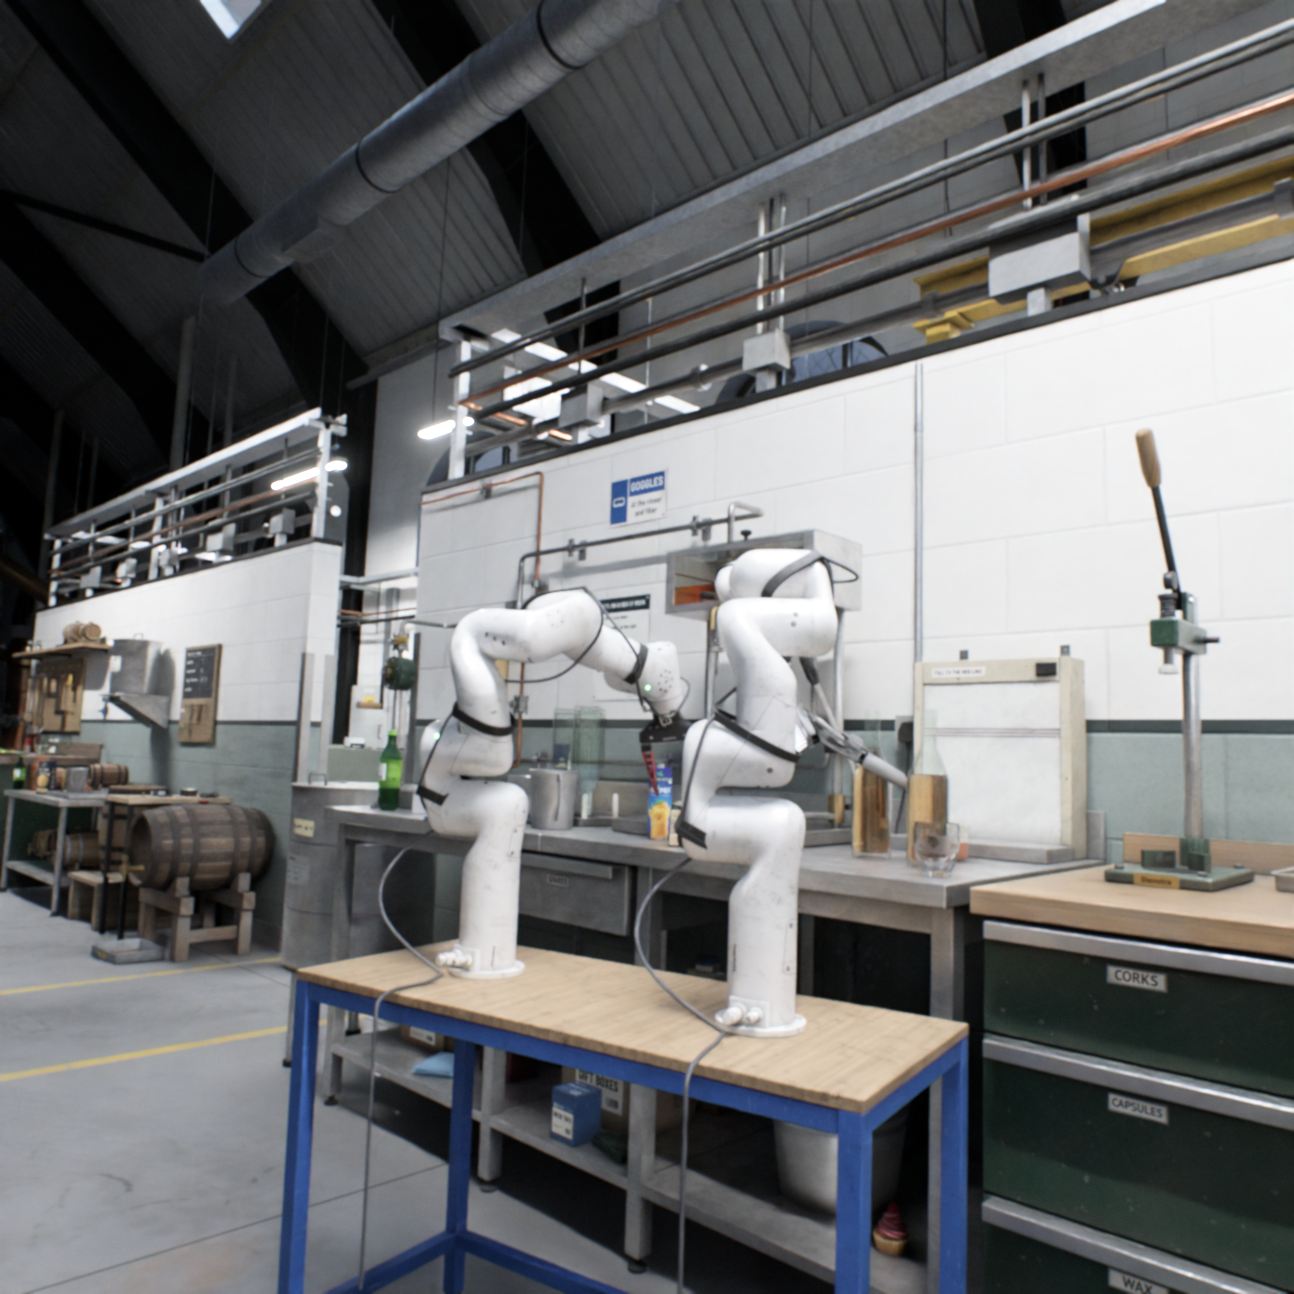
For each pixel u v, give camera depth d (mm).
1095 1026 1425
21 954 4664
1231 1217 1282
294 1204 1573
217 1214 2188
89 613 7586
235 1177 2380
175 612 6367
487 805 1651
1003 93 2523
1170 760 2032
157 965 4561
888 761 2484
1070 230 2333
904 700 2470
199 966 4577
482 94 6104
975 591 2368
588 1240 2139
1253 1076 1283
